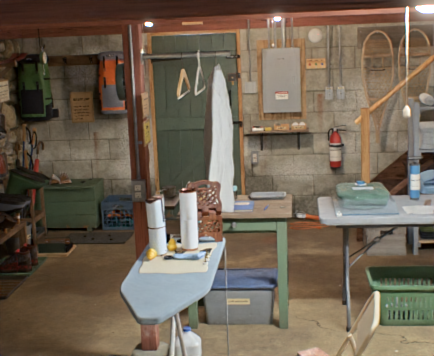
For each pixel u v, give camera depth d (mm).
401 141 7729
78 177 8130
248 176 7954
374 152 7782
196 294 3194
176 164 8014
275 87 7638
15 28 4282
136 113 4330
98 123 8000
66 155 8096
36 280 6360
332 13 4100
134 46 4262
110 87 7565
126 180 8084
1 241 6329
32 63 7621
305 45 7648
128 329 5249
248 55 7721
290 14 4123
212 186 3878
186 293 3204
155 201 3661
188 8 667
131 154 4376
